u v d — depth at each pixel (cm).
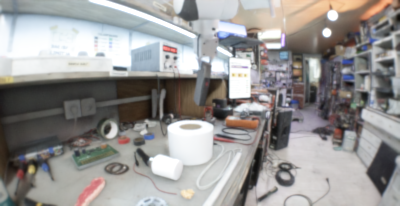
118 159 44.4
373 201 47.1
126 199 26.7
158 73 61.1
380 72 97.1
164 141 62.7
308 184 113.0
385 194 33.8
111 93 78.4
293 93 518.5
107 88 75.8
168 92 116.6
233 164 41.7
